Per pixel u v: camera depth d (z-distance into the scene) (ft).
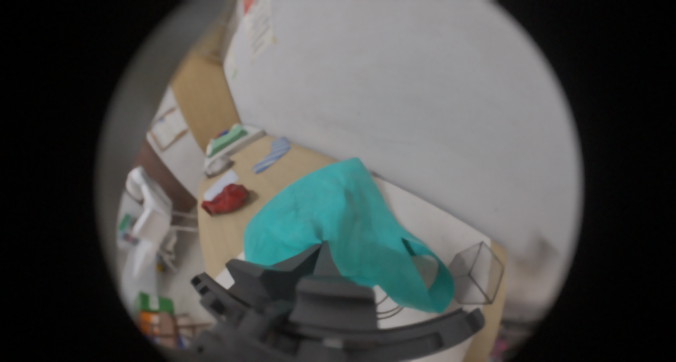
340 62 0.601
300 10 0.300
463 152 0.497
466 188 0.587
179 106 1.182
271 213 0.504
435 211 0.784
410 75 0.439
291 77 0.924
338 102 0.873
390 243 0.567
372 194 0.694
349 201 0.521
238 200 0.860
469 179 0.543
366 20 0.282
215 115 2.346
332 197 0.513
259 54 0.839
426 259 0.563
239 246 0.674
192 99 1.433
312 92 0.939
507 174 0.304
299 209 0.485
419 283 0.379
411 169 0.854
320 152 1.491
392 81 0.529
